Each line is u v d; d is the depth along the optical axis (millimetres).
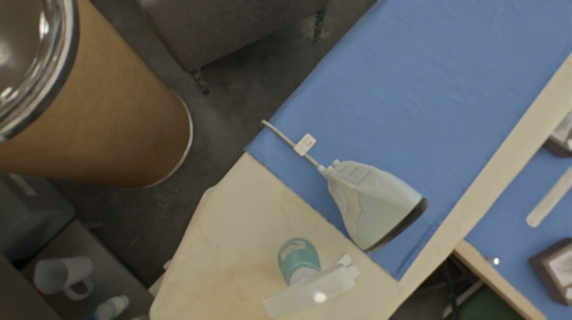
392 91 658
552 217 780
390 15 684
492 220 776
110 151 977
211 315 585
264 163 624
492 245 767
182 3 931
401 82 662
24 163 784
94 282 1258
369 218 422
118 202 1497
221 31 1135
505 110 655
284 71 1616
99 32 794
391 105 653
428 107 654
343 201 581
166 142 1278
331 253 606
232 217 613
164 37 1024
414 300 1447
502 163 636
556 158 804
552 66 673
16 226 1194
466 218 618
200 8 981
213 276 595
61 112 715
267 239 608
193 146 1546
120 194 1503
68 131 771
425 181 629
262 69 1616
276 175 626
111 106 863
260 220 614
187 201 1503
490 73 668
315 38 1602
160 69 1607
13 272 830
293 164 630
